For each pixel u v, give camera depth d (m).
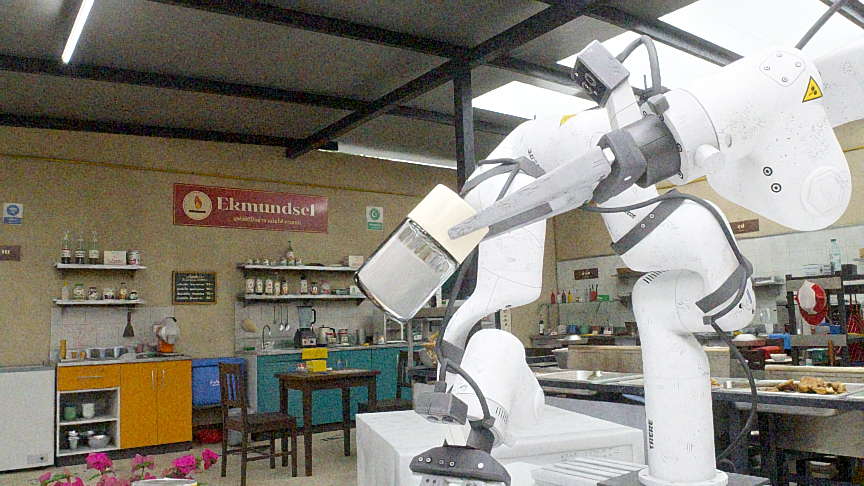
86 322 6.070
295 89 5.799
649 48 0.521
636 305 0.970
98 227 6.229
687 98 0.508
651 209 0.894
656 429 0.934
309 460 4.889
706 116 0.499
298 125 6.967
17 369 5.165
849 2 4.495
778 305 6.753
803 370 2.103
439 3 4.301
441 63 5.432
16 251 5.785
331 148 7.752
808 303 3.913
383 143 7.957
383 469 1.617
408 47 4.768
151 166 6.591
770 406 1.840
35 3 3.808
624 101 0.532
